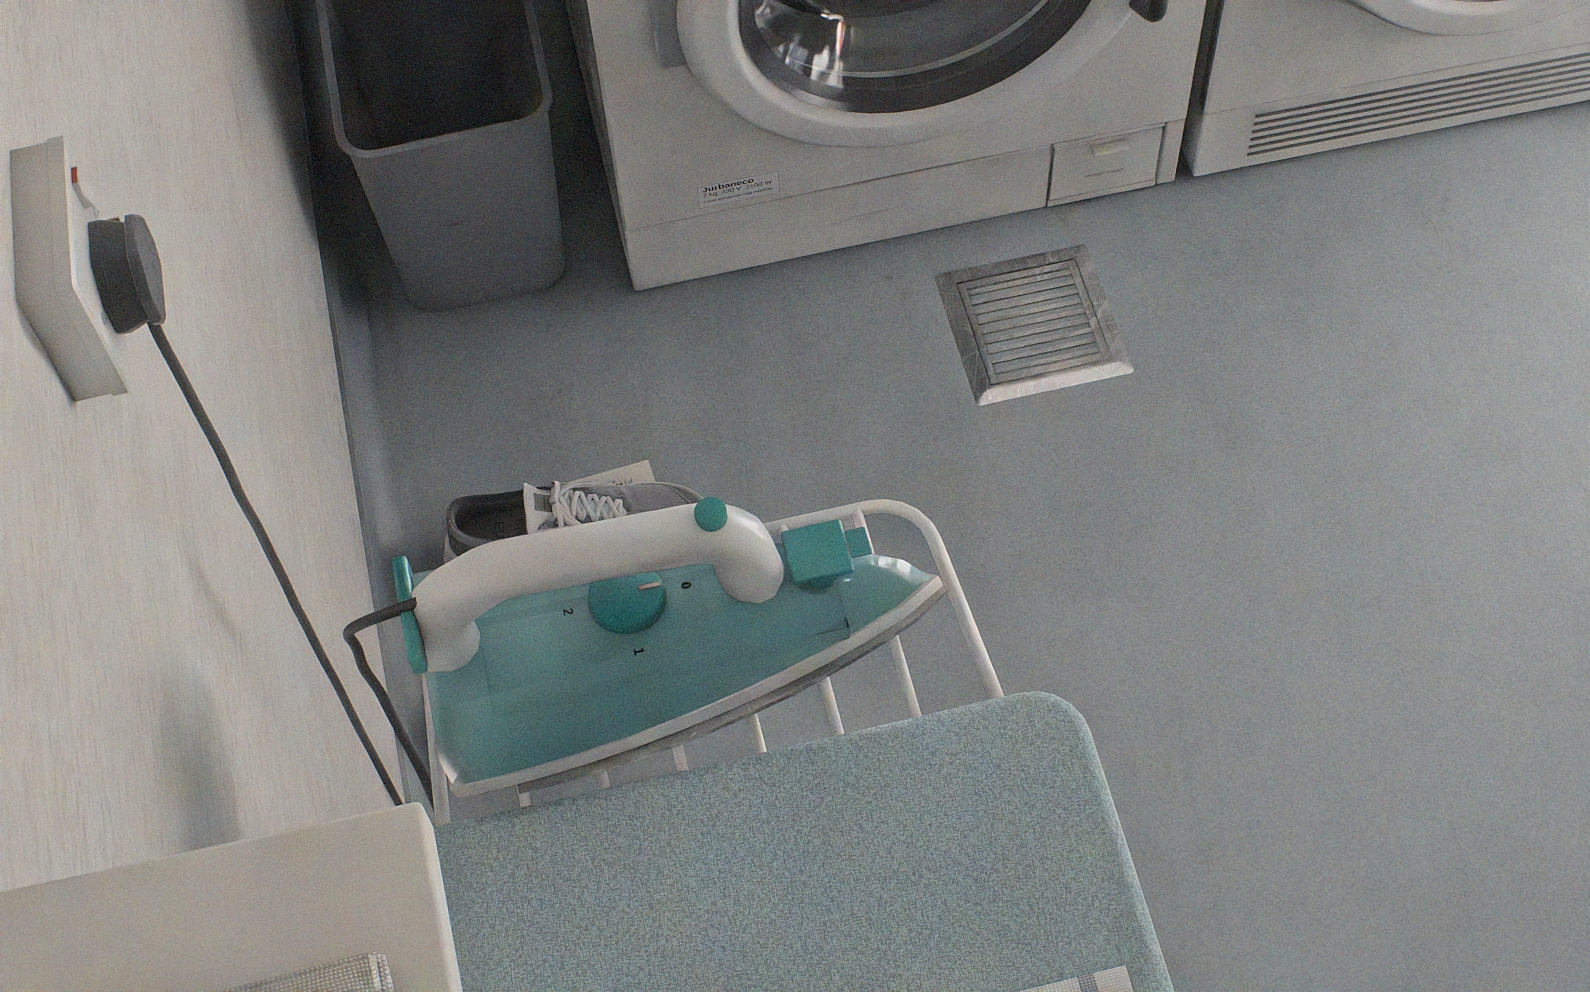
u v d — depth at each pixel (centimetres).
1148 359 230.0
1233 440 224.9
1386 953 197.6
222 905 59.8
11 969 58.9
